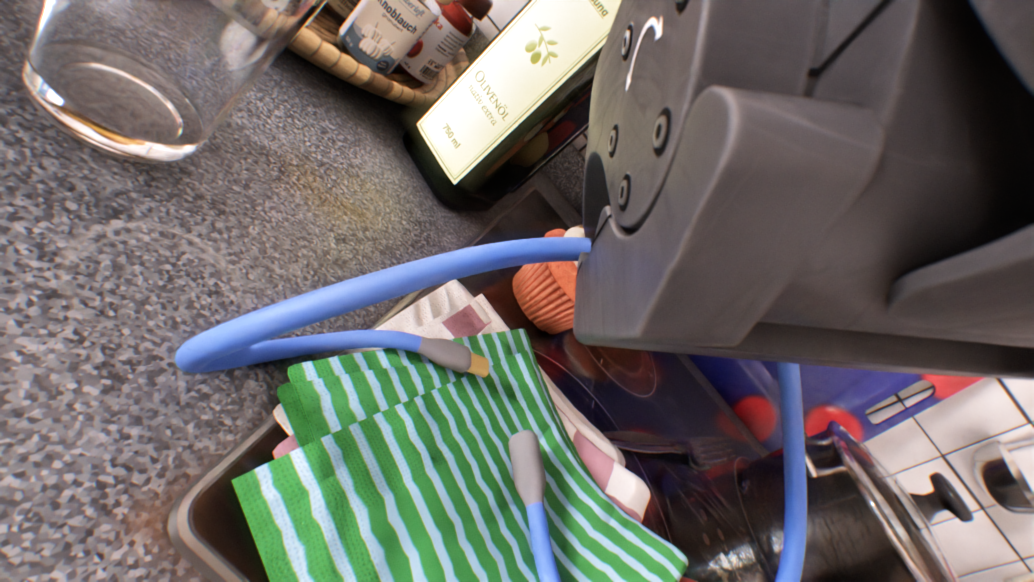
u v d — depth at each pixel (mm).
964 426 625
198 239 194
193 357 124
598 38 294
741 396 622
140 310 163
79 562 119
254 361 176
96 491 129
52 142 173
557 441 253
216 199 212
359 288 119
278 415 172
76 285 153
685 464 411
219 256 197
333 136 306
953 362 78
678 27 55
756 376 619
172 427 151
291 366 182
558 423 270
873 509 386
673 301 54
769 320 64
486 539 189
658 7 65
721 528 392
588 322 91
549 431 254
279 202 239
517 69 318
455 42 408
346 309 120
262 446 163
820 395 626
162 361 159
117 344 152
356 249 262
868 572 383
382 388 197
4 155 159
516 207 457
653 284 55
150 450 143
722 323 57
